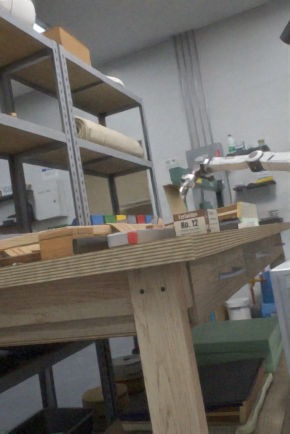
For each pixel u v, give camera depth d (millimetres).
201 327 2343
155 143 4541
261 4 4097
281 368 1911
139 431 1498
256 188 4112
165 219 4489
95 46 4366
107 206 8620
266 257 1727
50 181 4905
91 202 8772
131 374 2237
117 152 2325
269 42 4074
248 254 1367
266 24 4086
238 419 1349
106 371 1807
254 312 3591
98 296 812
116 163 2622
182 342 704
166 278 716
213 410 1382
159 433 719
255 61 4125
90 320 862
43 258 831
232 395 1429
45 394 1928
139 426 1483
